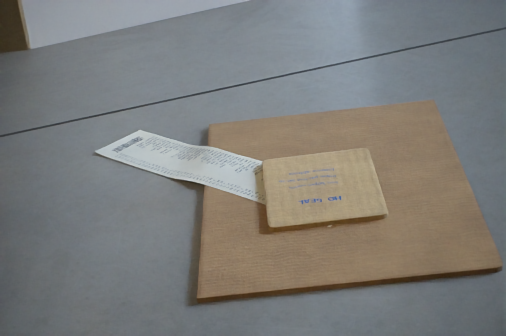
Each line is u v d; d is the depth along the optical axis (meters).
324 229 0.799
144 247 0.814
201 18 1.302
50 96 1.124
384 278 0.730
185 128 1.008
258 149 0.938
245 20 1.276
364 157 0.891
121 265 0.794
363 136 0.937
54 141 1.016
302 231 0.800
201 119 1.023
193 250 0.802
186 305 0.735
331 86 1.059
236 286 0.743
